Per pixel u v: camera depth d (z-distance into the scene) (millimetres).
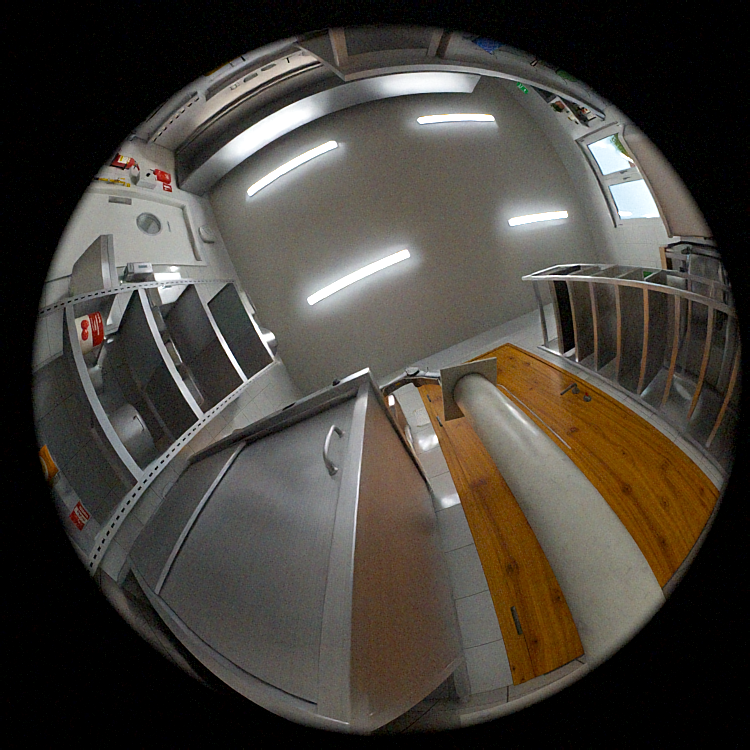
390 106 1041
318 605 137
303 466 422
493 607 322
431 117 1097
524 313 2236
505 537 511
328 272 2008
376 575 189
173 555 205
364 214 1767
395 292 2130
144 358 572
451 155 1426
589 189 1144
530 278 1125
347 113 1080
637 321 548
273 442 615
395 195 1683
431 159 1467
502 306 2204
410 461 729
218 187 1334
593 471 491
